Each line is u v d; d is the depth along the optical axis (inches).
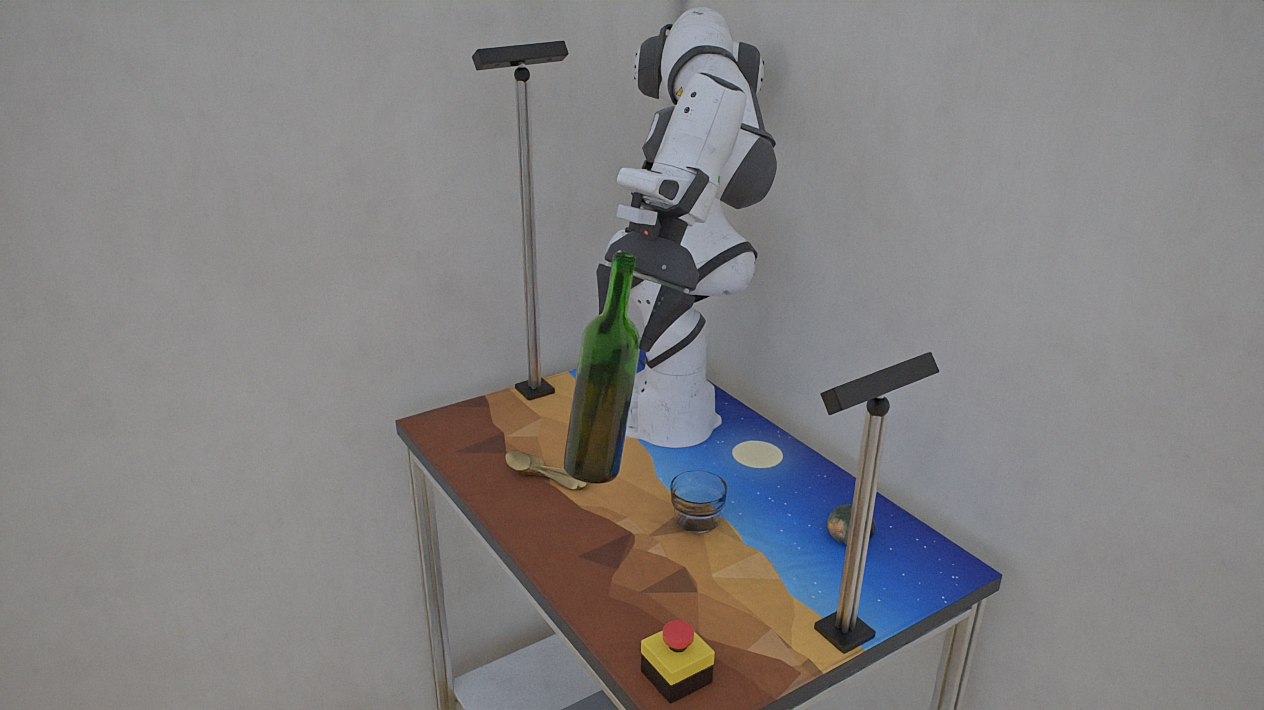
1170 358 46.17
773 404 75.05
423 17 63.23
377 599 80.46
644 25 72.10
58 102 54.37
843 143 61.75
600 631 51.65
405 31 62.97
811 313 68.49
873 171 60.06
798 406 72.35
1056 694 57.22
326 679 81.00
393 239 68.35
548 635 93.20
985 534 59.11
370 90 63.31
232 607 73.42
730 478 64.84
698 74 46.87
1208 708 48.80
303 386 69.22
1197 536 47.12
